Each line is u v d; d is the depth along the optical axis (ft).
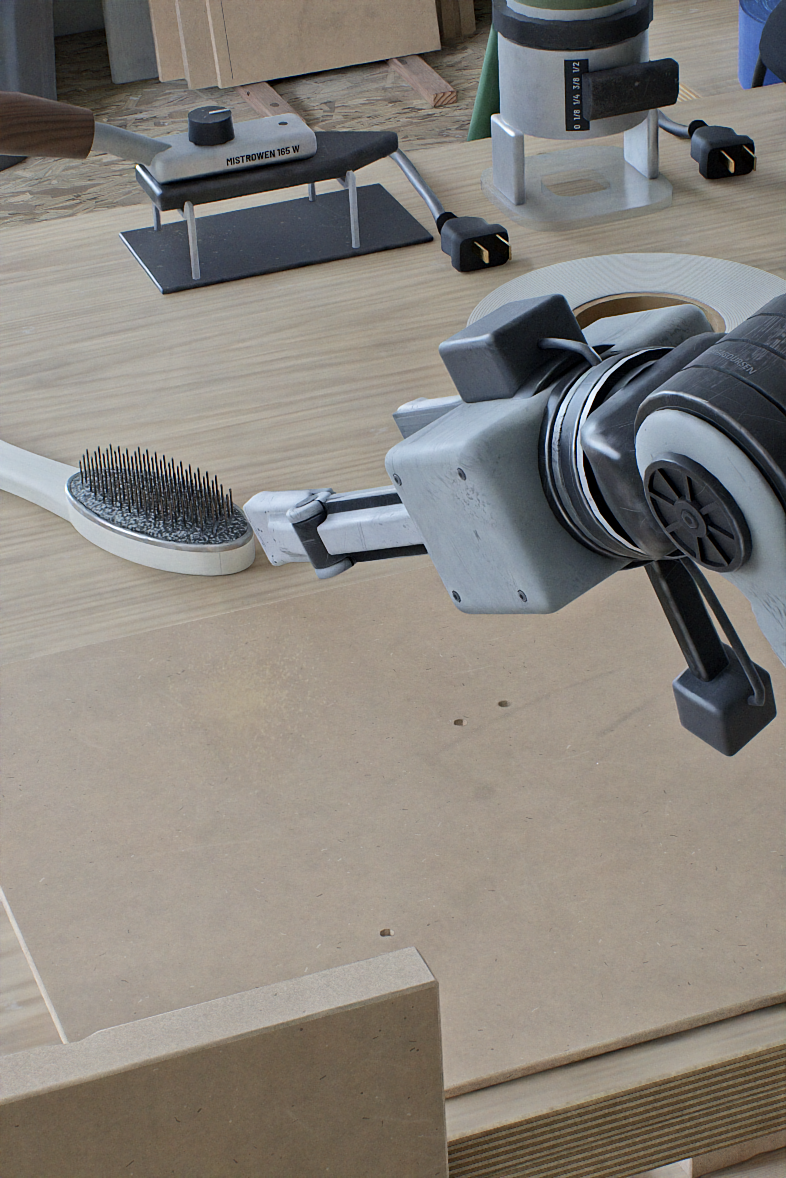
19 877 3.332
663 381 2.766
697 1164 5.434
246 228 4.928
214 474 4.190
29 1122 2.573
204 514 3.931
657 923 3.196
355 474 4.168
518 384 2.914
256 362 4.501
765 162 5.087
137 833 3.395
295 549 3.296
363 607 3.813
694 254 4.766
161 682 3.679
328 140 4.871
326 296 4.698
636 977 3.116
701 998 3.080
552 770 3.464
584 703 3.587
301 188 5.092
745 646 3.682
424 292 4.692
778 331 2.603
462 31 13.907
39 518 4.103
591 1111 2.982
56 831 3.407
